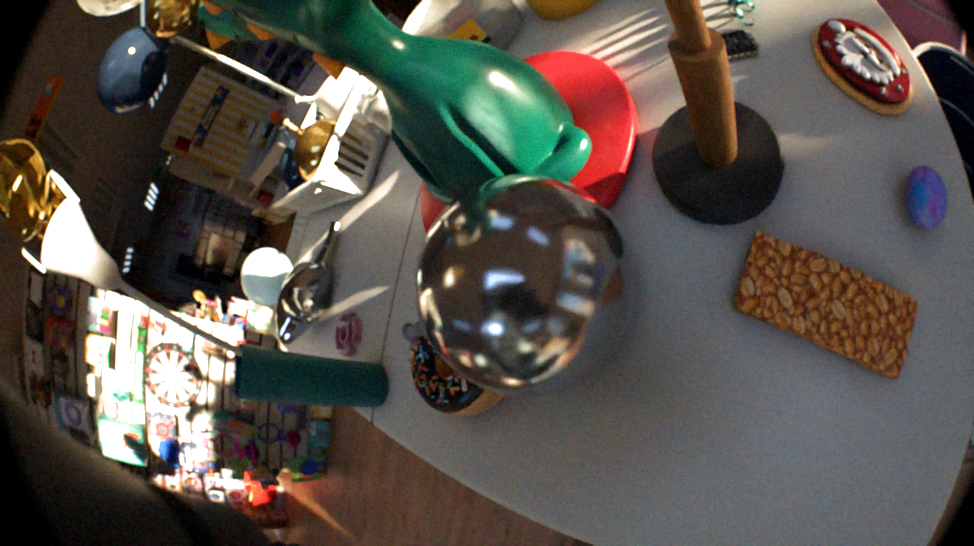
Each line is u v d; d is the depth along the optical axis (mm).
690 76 107
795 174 137
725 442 131
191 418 1074
